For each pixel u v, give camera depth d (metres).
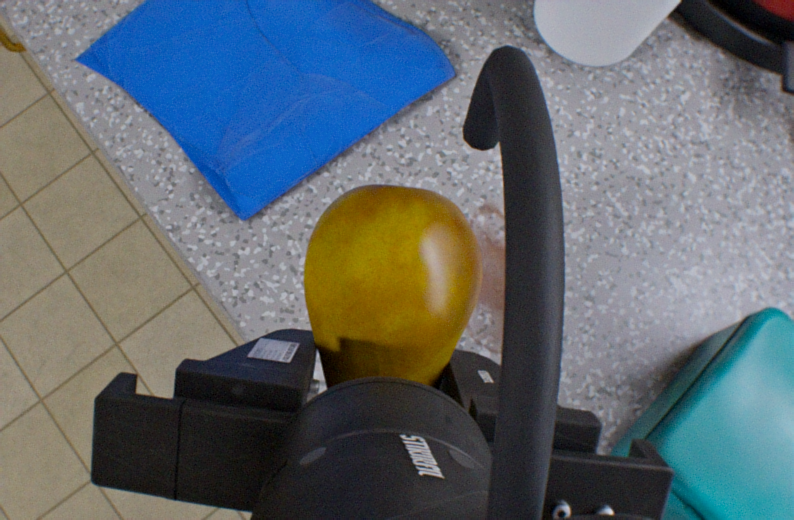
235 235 0.390
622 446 0.337
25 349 1.314
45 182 1.396
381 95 0.399
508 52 0.124
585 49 0.392
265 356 0.260
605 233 0.383
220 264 0.387
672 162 0.392
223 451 0.208
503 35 0.415
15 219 1.379
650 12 0.348
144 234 1.361
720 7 0.401
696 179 0.389
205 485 0.211
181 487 0.211
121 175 0.421
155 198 0.397
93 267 1.349
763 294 0.371
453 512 0.110
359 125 0.394
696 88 0.403
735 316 0.369
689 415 0.299
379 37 0.413
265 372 0.224
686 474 0.293
